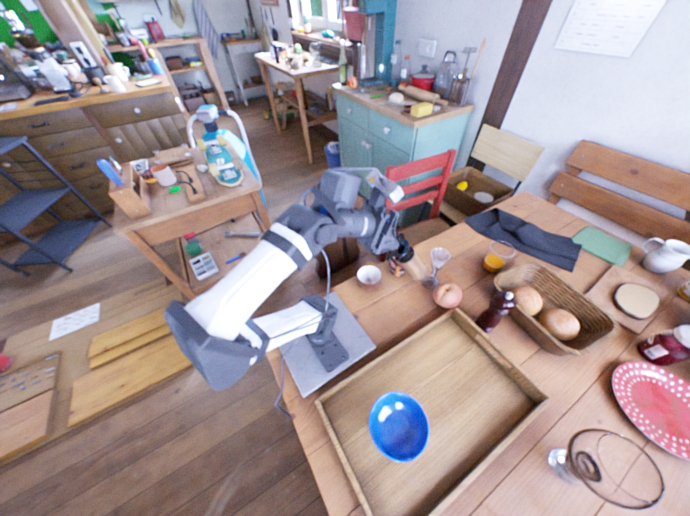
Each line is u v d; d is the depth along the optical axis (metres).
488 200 1.381
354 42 2.070
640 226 1.091
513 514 0.453
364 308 0.748
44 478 1.091
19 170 1.885
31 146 1.840
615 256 0.842
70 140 1.924
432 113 1.418
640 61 0.932
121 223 1.046
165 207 1.113
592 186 1.174
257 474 1.077
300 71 2.253
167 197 1.166
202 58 3.954
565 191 1.275
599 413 0.552
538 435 0.529
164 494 1.044
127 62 3.623
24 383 1.353
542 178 1.380
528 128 1.336
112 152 2.095
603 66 1.016
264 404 1.256
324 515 0.987
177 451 1.139
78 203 2.194
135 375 1.348
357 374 0.593
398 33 1.774
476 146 1.556
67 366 1.411
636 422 0.524
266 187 2.609
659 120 0.953
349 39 2.102
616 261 0.827
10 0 2.867
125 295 1.729
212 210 1.198
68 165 2.007
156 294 1.726
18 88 1.832
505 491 0.474
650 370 0.593
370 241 0.508
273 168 2.875
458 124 1.573
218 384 0.346
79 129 1.911
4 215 1.690
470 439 0.522
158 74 2.246
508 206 1.055
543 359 0.633
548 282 0.740
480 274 0.819
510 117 1.388
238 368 0.366
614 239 0.898
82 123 1.899
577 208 1.299
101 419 1.235
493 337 0.676
